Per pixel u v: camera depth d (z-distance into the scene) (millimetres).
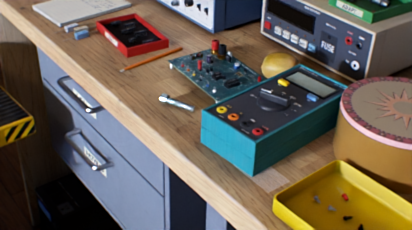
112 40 921
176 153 688
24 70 1389
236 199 615
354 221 589
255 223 592
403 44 825
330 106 705
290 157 681
